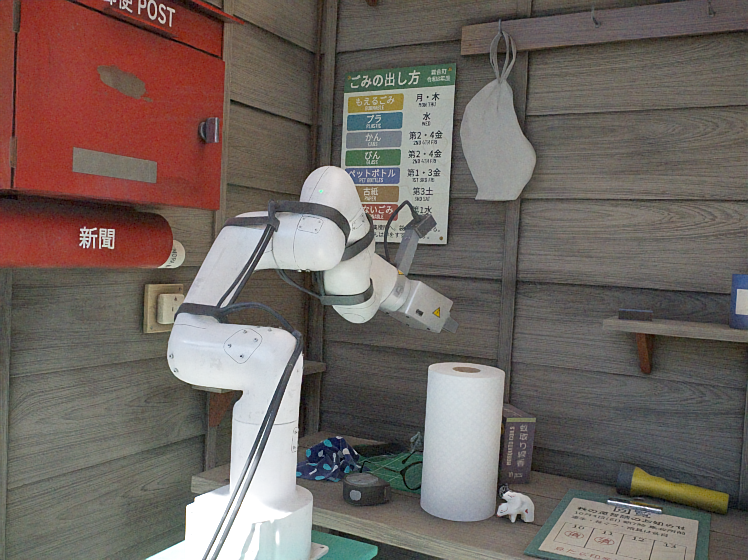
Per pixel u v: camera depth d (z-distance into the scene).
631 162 1.367
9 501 1.079
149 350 1.295
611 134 1.386
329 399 1.696
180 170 1.081
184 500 1.400
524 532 1.117
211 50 1.122
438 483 1.159
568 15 1.395
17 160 0.850
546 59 1.442
